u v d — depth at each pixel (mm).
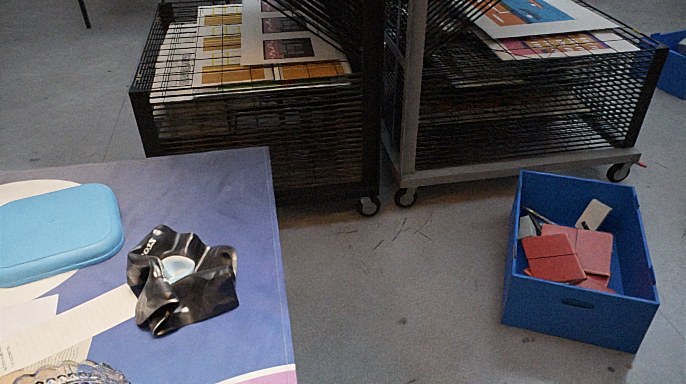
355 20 1745
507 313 1706
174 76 2014
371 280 1907
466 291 1859
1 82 3330
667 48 2053
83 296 672
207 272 643
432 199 2294
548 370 1599
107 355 599
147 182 874
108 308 654
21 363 589
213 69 1954
